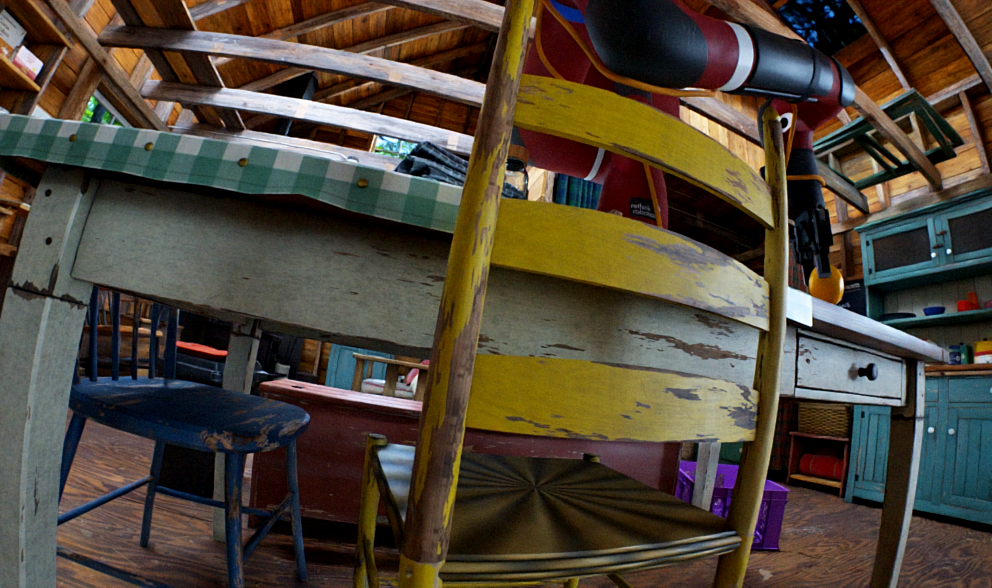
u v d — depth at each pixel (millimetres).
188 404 555
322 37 3518
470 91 2187
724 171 363
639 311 466
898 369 670
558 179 2314
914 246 1841
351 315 373
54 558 257
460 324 275
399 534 304
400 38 4069
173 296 321
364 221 386
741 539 356
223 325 3271
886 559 619
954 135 1550
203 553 750
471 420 281
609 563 303
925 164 1744
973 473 1210
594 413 299
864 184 2314
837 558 1092
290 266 361
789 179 558
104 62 1635
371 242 387
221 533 838
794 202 559
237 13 2624
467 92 2180
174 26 1680
